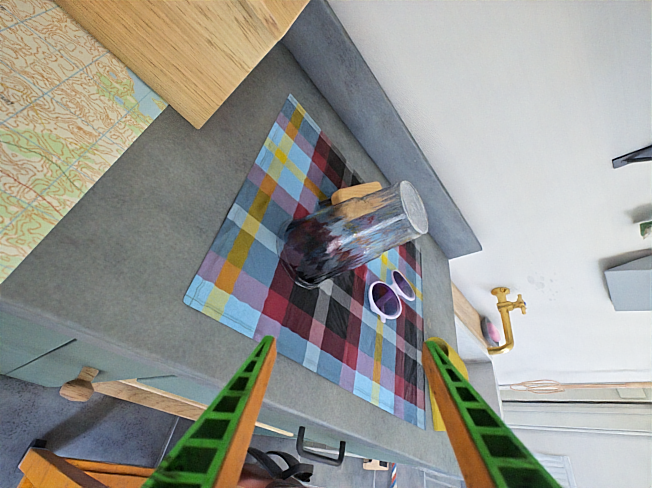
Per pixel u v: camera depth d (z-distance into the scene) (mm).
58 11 237
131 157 246
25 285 176
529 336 1175
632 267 742
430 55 499
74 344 273
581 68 476
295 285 345
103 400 869
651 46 441
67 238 198
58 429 783
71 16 242
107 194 224
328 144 507
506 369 1469
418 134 611
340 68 507
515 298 994
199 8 222
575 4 420
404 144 595
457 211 705
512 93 522
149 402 861
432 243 778
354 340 399
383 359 438
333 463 456
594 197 650
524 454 81
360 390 378
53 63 222
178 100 284
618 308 880
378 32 487
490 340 1047
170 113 288
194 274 257
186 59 252
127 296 214
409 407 454
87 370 358
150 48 251
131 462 875
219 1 216
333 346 363
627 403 1943
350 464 1528
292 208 383
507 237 787
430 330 602
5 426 718
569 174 619
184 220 265
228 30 230
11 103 196
